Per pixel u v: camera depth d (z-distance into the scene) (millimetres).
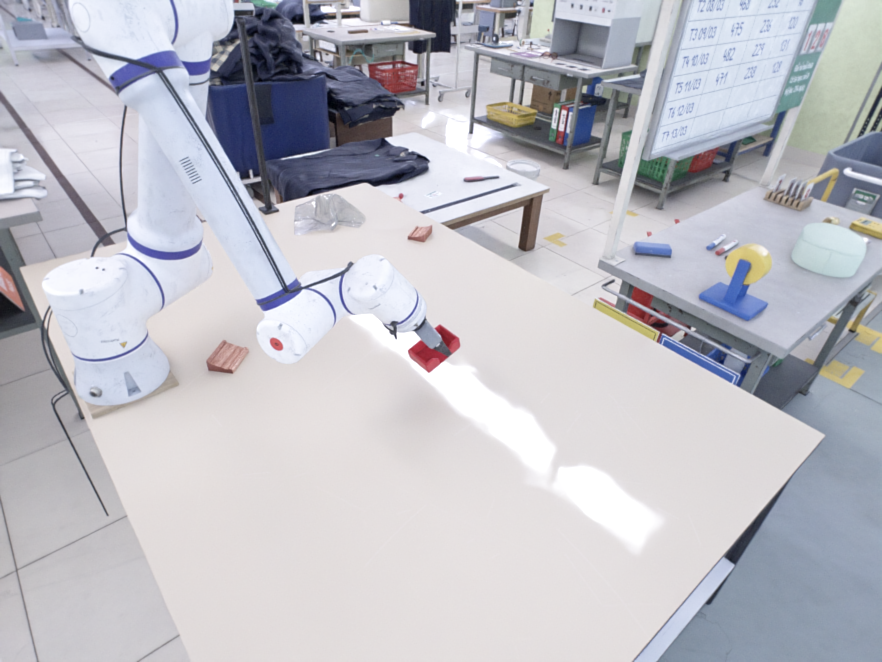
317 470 1130
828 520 1956
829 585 1755
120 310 1166
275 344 1009
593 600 931
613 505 1089
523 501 1088
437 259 1883
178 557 963
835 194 3201
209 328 1510
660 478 1149
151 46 833
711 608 1679
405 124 5772
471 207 3035
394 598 920
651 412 1310
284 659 836
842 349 2806
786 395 2254
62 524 1821
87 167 4421
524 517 1058
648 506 1091
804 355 2751
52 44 7362
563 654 858
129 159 4606
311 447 1179
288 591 922
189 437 1188
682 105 1594
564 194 4364
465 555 989
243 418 1240
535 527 1041
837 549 1863
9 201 1779
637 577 968
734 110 1823
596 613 913
